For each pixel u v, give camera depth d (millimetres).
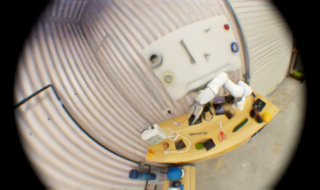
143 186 341
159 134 669
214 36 369
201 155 386
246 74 336
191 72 610
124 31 465
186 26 384
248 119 276
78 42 315
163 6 300
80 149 190
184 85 689
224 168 413
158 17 382
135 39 527
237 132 302
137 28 454
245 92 249
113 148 443
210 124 563
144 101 889
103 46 543
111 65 680
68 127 181
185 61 566
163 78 645
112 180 218
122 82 785
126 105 848
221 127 450
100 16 299
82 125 299
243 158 298
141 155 644
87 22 291
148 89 794
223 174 343
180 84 690
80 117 304
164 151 583
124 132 647
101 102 554
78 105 322
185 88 704
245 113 331
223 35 329
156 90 791
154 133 653
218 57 470
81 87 378
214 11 220
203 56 507
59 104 159
